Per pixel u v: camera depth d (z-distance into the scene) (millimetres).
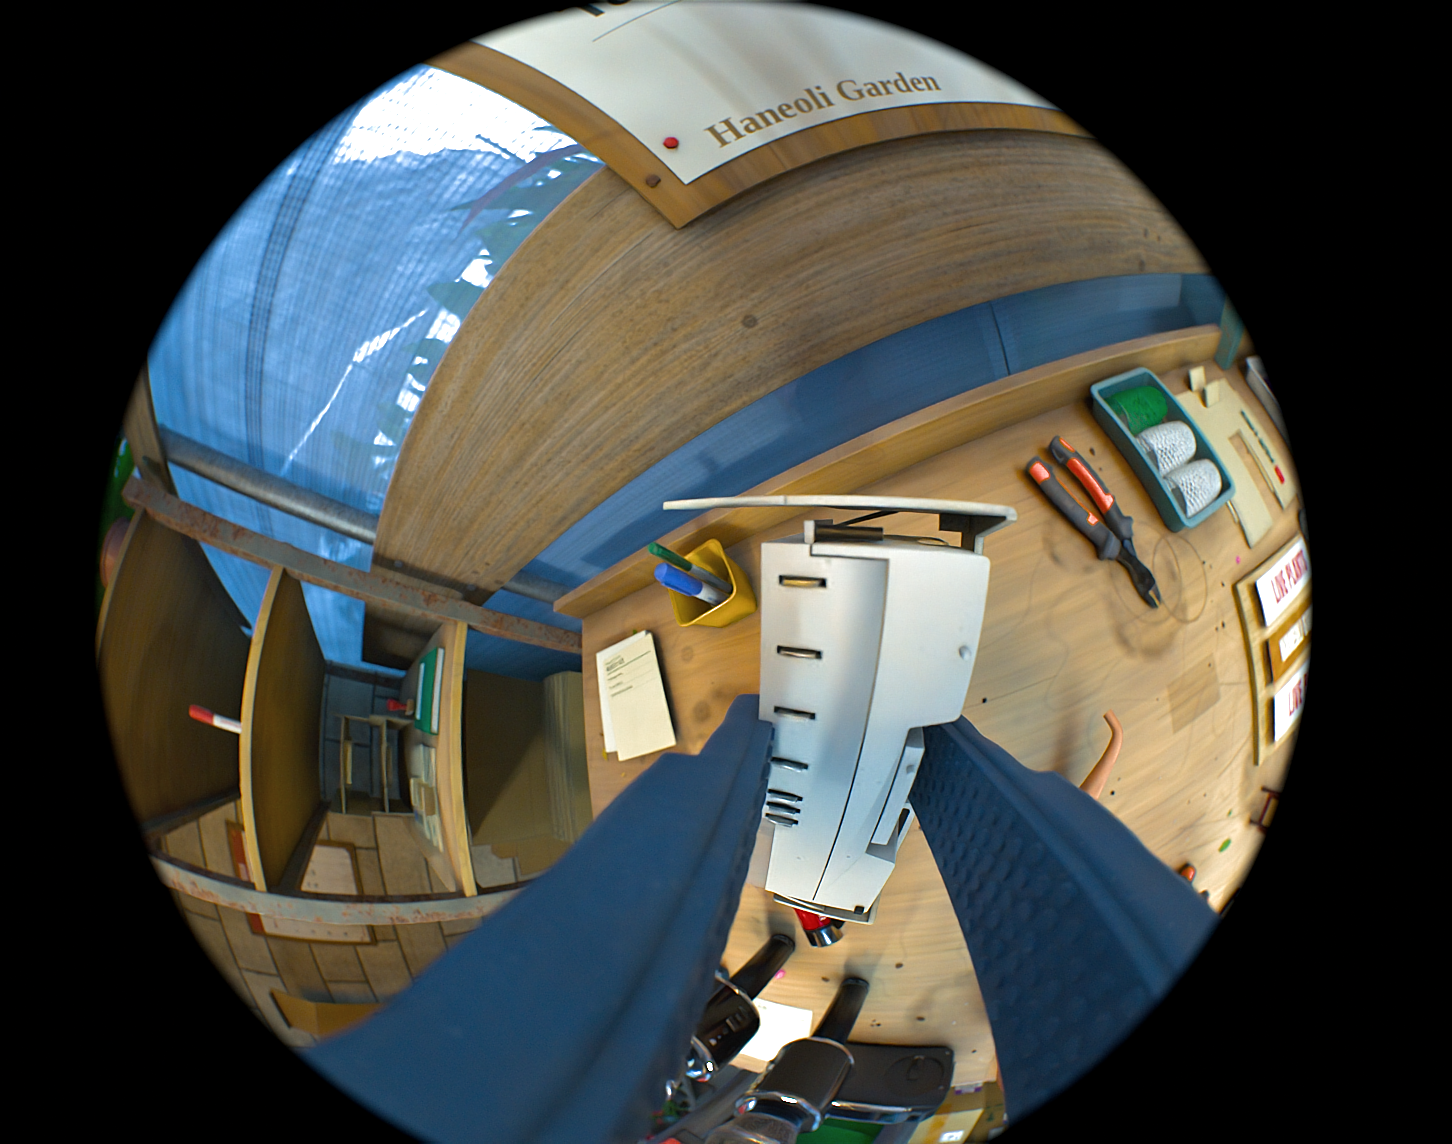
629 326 201
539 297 162
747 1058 175
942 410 240
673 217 120
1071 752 155
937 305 173
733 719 67
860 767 59
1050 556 203
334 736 688
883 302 182
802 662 61
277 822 153
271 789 163
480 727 644
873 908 71
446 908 252
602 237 131
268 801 143
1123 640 141
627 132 58
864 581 52
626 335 208
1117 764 118
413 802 403
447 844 349
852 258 150
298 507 249
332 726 695
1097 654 159
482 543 414
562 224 115
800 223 129
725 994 147
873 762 58
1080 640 173
